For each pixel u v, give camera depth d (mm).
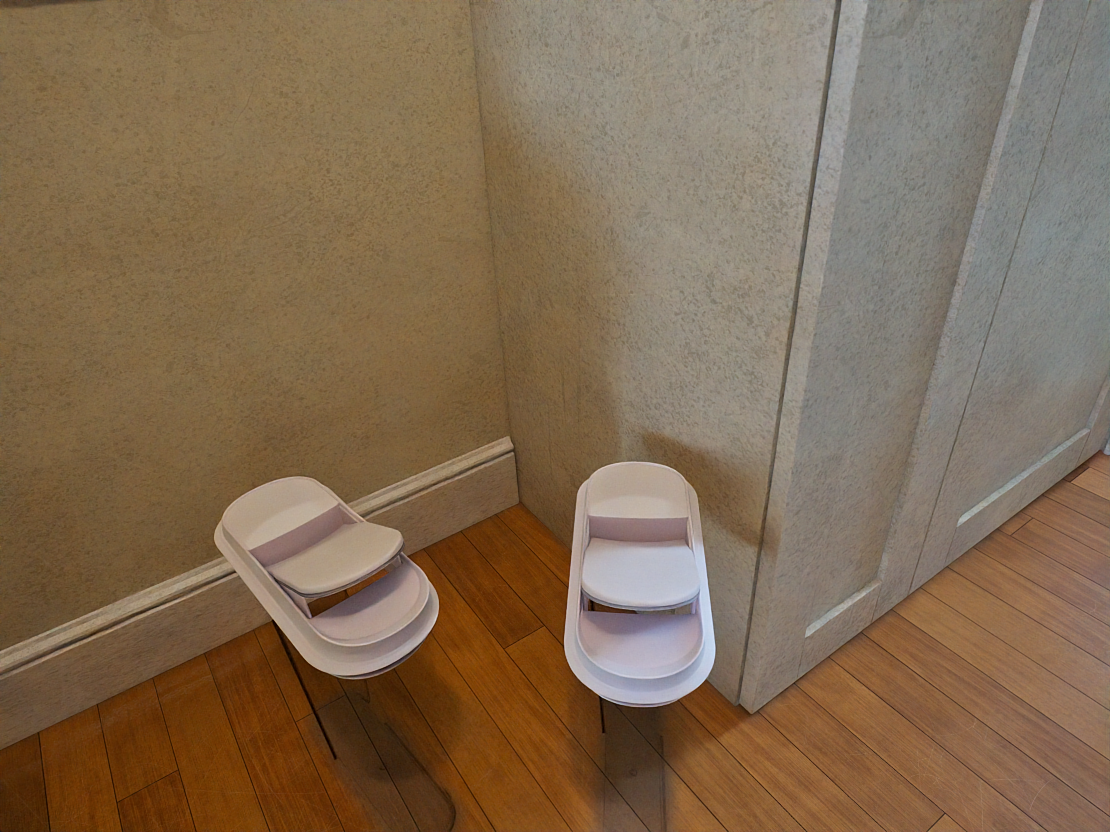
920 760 724
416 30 719
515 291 863
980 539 954
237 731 784
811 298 514
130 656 818
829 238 485
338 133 719
